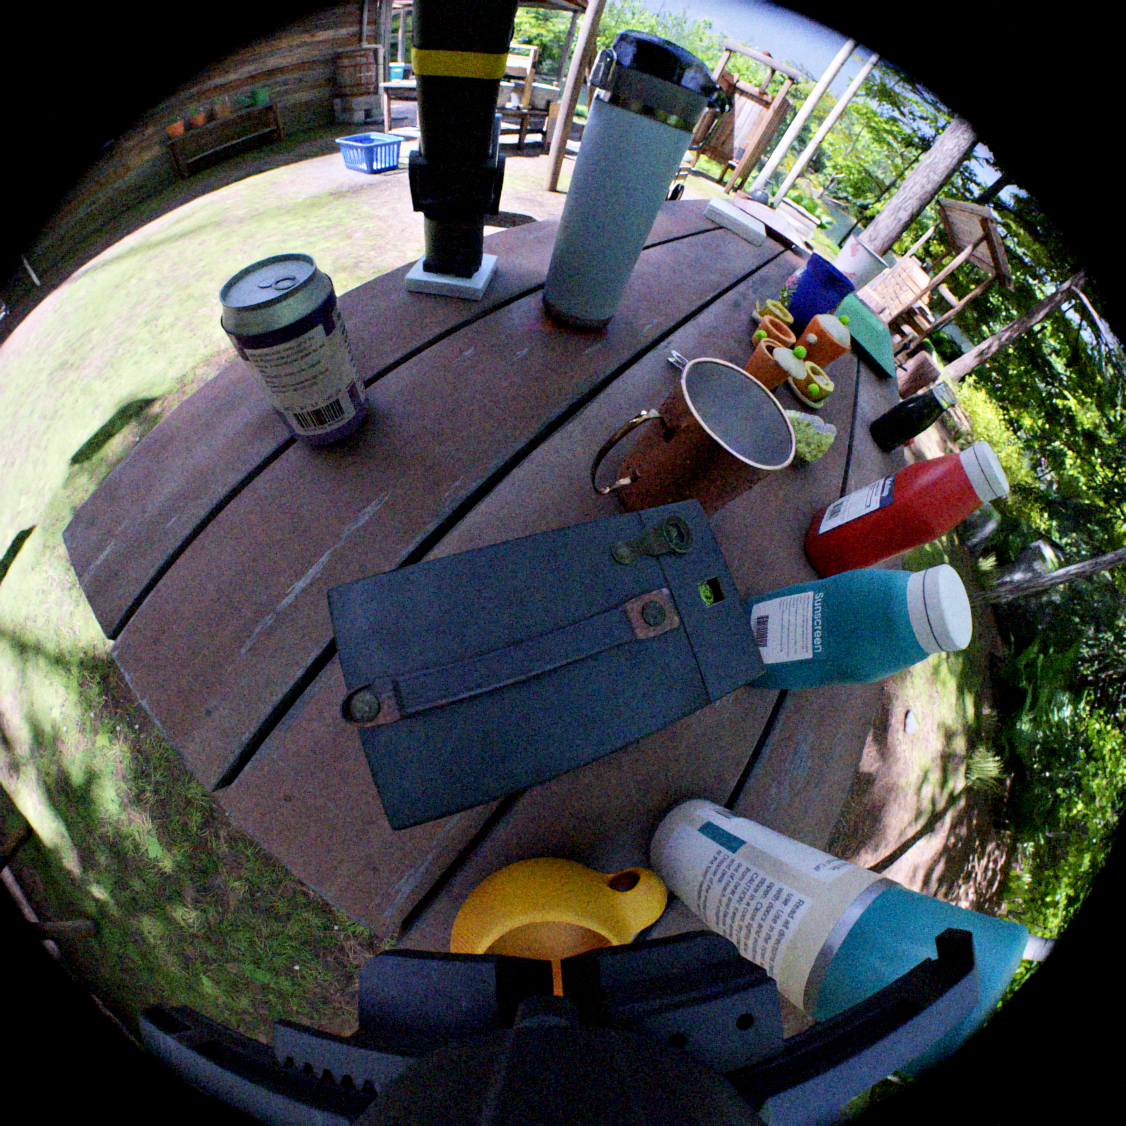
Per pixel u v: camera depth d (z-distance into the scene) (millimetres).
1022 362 3035
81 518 155
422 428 240
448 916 157
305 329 130
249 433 209
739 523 280
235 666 170
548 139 2307
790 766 230
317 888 145
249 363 134
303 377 153
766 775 223
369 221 1398
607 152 144
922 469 186
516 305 302
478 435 248
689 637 116
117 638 149
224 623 174
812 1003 56
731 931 105
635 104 108
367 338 254
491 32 53
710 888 128
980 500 149
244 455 204
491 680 95
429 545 232
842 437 376
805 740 239
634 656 110
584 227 203
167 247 1089
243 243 1190
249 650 175
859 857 979
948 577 109
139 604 164
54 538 637
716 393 203
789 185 3463
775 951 81
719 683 114
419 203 200
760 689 241
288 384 152
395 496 222
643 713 106
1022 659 1260
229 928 526
